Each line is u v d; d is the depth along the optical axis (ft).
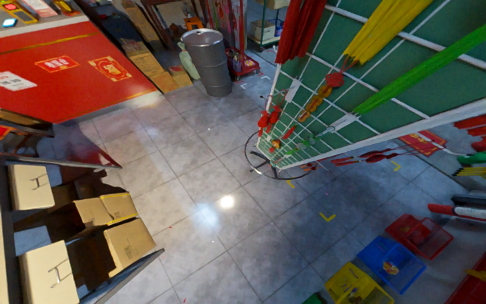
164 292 3.153
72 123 5.196
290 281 3.258
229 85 5.650
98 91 4.667
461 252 2.998
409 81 0.279
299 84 0.738
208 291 3.167
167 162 4.590
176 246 3.548
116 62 4.198
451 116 0.398
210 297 3.122
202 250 3.514
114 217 3.257
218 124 5.317
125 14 6.206
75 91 4.342
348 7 0.403
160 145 4.879
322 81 0.630
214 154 4.738
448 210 3.607
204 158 4.667
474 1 0.266
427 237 3.520
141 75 4.893
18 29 2.860
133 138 5.000
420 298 2.674
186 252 3.493
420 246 3.523
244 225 3.776
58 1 2.858
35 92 3.892
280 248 3.547
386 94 0.322
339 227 3.774
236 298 3.118
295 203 4.044
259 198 4.098
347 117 0.652
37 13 3.114
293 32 0.410
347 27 0.435
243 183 4.296
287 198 4.105
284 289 3.193
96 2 5.537
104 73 4.297
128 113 5.525
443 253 3.146
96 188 4.189
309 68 0.637
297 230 3.733
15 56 3.164
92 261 2.658
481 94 0.332
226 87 5.565
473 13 0.275
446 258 3.035
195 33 4.040
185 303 3.074
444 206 3.727
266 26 7.186
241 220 3.830
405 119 0.487
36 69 3.508
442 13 0.299
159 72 5.226
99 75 4.280
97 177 4.342
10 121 4.507
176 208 3.955
